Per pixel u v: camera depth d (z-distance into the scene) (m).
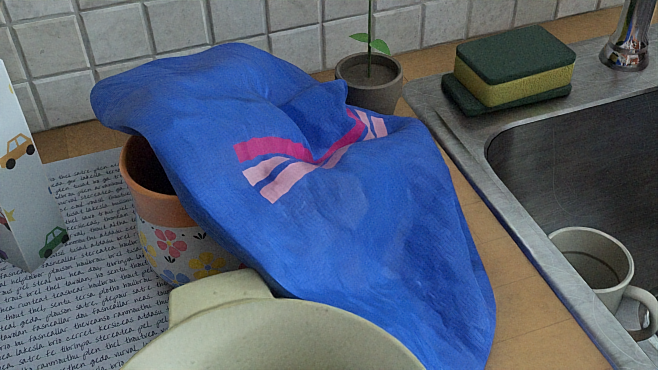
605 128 0.699
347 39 0.714
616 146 0.721
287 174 0.445
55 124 0.662
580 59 0.731
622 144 0.722
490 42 0.680
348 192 0.458
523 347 0.477
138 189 0.440
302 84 0.617
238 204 0.423
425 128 0.550
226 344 0.393
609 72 0.712
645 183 0.772
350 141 0.551
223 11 0.649
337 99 0.545
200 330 0.390
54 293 0.519
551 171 0.709
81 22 0.613
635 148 0.732
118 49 0.636
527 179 0.703
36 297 0.517
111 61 0.641
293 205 0.441
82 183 0.608
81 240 0.558
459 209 0.569
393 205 0.487
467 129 0.649
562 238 0.694
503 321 0.493
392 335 0.419
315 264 0.430
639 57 0.706
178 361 0.383
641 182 0.769
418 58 0.745
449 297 0.470
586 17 0.799
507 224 0.557
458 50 0.672
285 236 0.427
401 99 0.691
